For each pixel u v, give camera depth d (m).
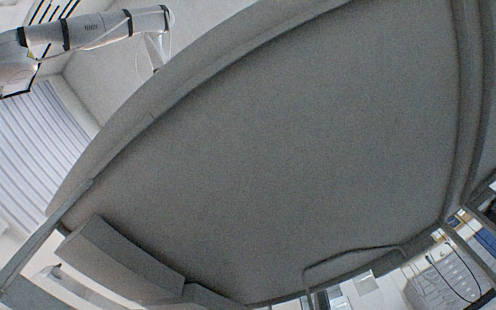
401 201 0.578
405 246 0.752
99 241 0.459
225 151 0.444
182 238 0.615
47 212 0.572
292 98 0.385
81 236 0.417
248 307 1.005
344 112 0.401
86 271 0.562
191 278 0.793
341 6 0.281
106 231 0.502
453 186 0.535
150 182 0.485
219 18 1.989
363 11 0.281
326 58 0.340
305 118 0.408
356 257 0.768
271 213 0.556
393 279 2.345
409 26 0.284
